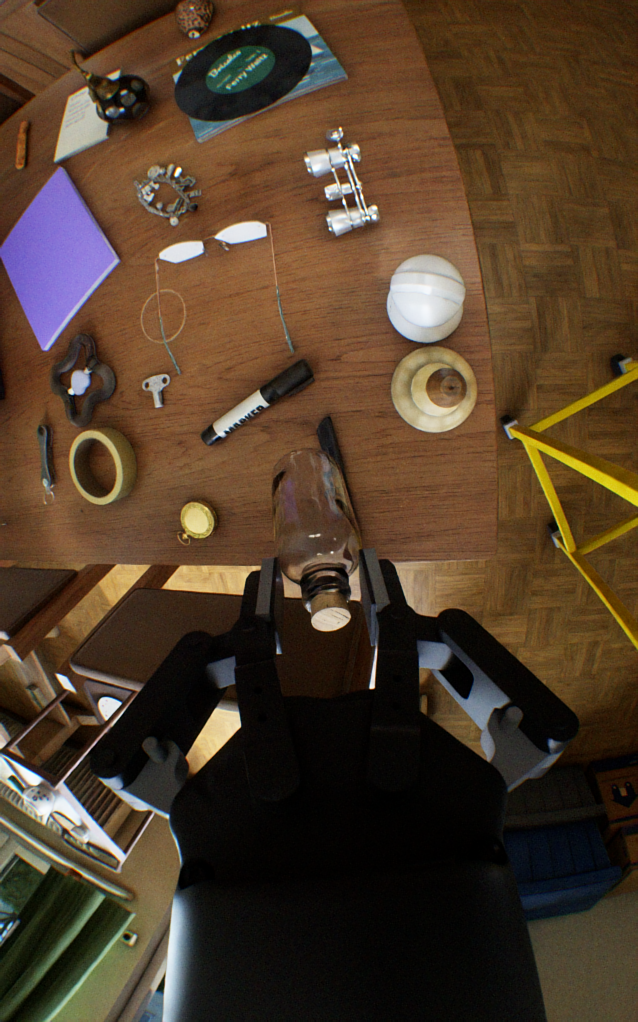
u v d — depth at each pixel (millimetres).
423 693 1358
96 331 416
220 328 382
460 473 372
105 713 1720
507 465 1046
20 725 2170
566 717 82
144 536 490
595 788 1170
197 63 260
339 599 146
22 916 821
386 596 137
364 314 346
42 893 995
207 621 500
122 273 384
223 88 273
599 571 1061
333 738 91
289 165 307
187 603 541
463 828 65
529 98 636
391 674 100
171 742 97
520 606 1164
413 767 74
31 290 407
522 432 812
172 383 414
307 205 320
